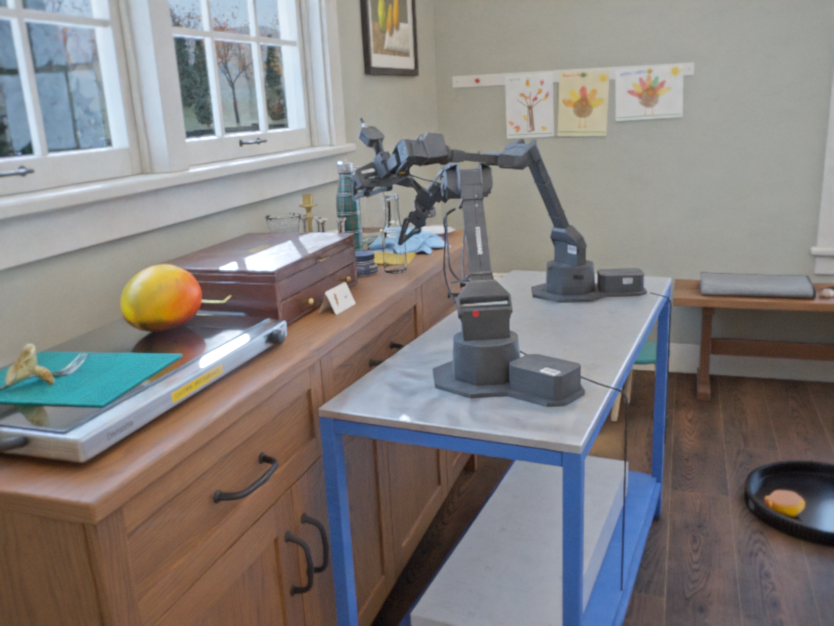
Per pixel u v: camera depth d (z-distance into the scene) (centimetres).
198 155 195.6
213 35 200.8
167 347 126.4
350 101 268.3
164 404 108.4
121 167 169.1
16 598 97.3
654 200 341.9
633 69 329.4
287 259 155.2
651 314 182.9
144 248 168.7
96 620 93.6
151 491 99.0
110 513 90.1
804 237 326.4
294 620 138.8
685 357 355.0
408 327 193.1
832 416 302.9
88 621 94.1
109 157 165.4
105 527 91.1
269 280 146.9
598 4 327.4
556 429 122.7
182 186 177.8
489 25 344.1
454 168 154.5
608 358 154.0
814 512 234.2
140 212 164.4
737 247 336.1
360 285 184.4
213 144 201.6
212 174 184.1
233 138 210.4
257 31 221.1
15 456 100.1
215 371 120.0
